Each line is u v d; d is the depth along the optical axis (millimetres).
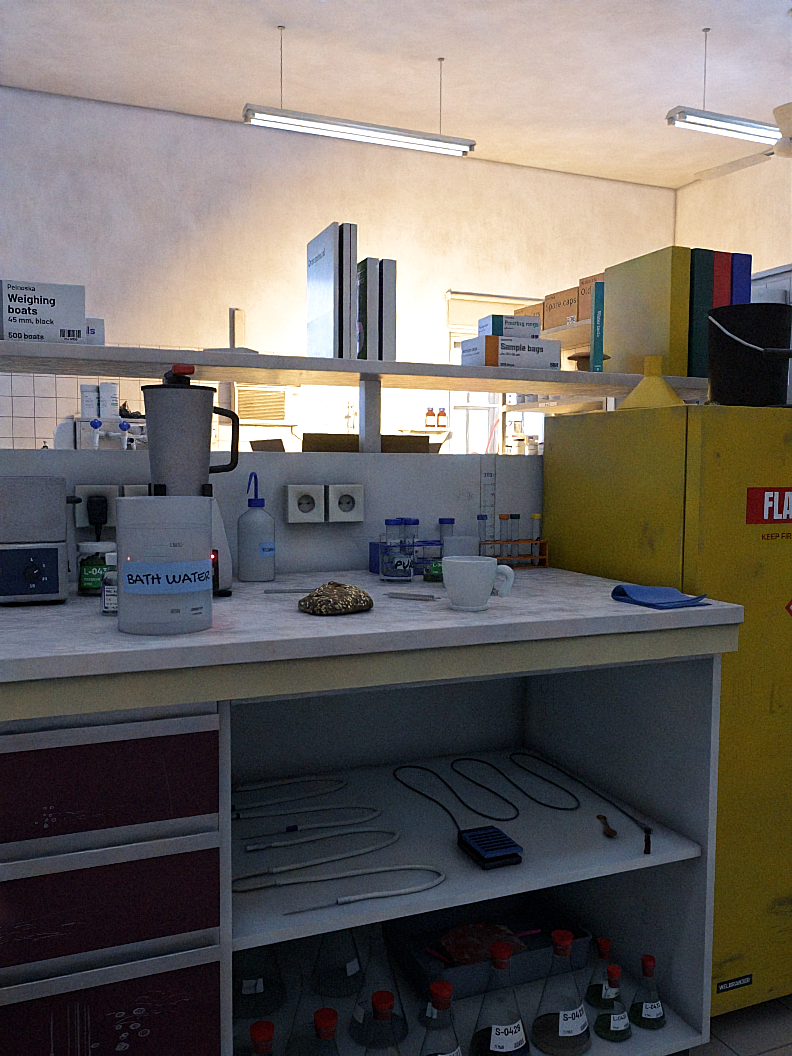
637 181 8367
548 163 7883
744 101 6521
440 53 5789
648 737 1718
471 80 6192
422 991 1703
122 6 5217
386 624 1307
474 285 7847
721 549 1669
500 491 2108
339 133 5681
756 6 5175
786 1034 1785
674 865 1656
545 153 7631
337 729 1968
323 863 1508
